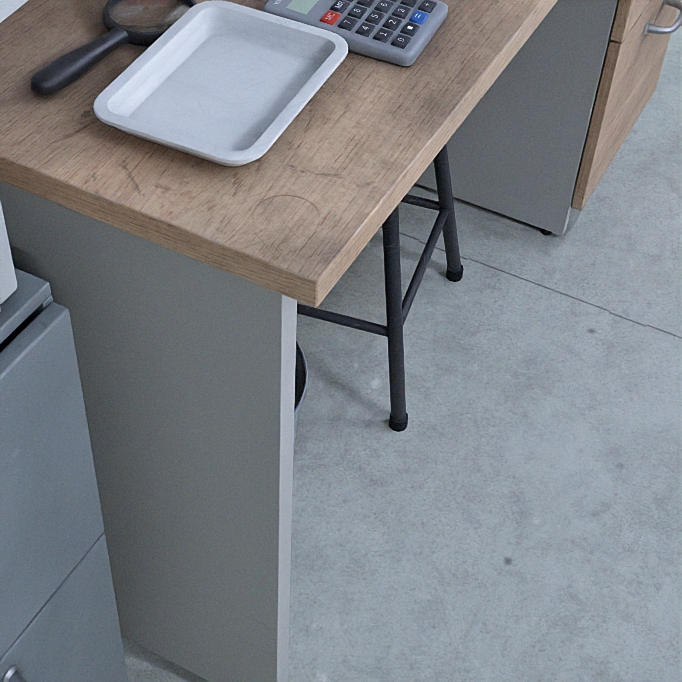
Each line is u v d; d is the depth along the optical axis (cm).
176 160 96.8
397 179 96.3
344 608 154.4
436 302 193.4
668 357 187.3
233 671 140.5
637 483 170.2
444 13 111.5
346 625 152.8
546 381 182.7
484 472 170.4
